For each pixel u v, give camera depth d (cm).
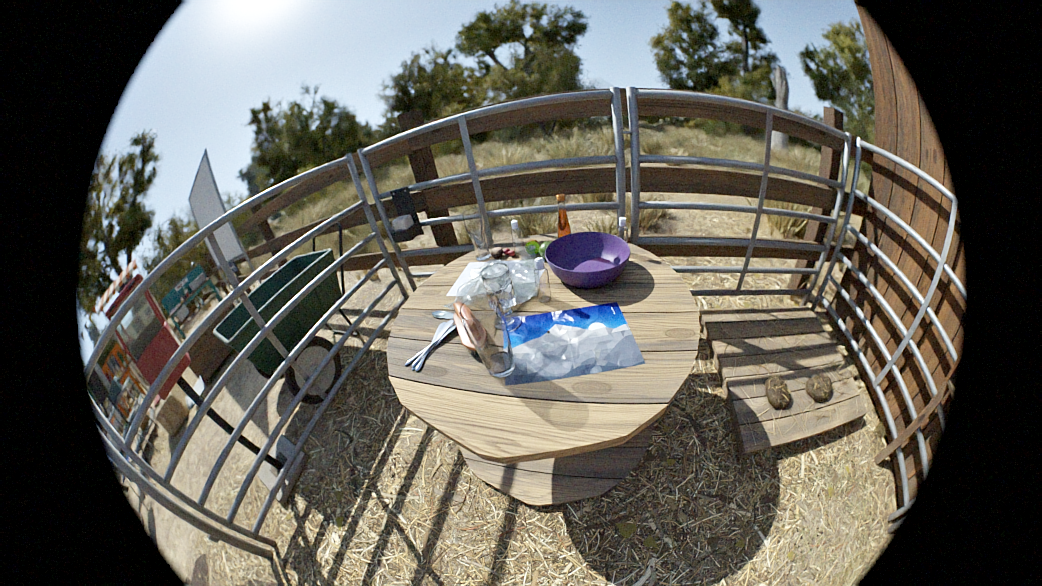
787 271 102.6
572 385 48.6
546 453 39.0
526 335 62.1
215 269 334.8
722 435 77.5
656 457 80.0
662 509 63.2
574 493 73.6
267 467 79.1
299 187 156.6
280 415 115.4
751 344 98.2
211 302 407.6
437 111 1561.5
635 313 61.3
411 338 68.0
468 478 86.7
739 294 120.8
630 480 75.7
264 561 35.4
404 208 135.8
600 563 53.1
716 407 88.2
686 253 129.1
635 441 84.6
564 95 88.2
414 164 134.7
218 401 122.2
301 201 843.2
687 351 48.6
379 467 91.5
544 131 1248.8
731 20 967.8
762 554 31.9
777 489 48.9
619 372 48.7
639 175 101.6
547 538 64.1
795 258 106.6
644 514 63.7
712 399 91.9
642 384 45.3
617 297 67.5
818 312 103.8
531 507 74.6
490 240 138.3
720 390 93.9
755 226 96.1
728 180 98.9
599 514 68.0
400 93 1436.7
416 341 66.6
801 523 31.3
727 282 151.2
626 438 39.2
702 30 910.2
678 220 242.9
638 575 45.9
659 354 49.9
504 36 1540.3
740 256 119.7
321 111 1293.8
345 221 168.2
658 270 74.1
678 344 50.7
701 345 117.0
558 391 48.1
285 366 86.2
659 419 92.6
